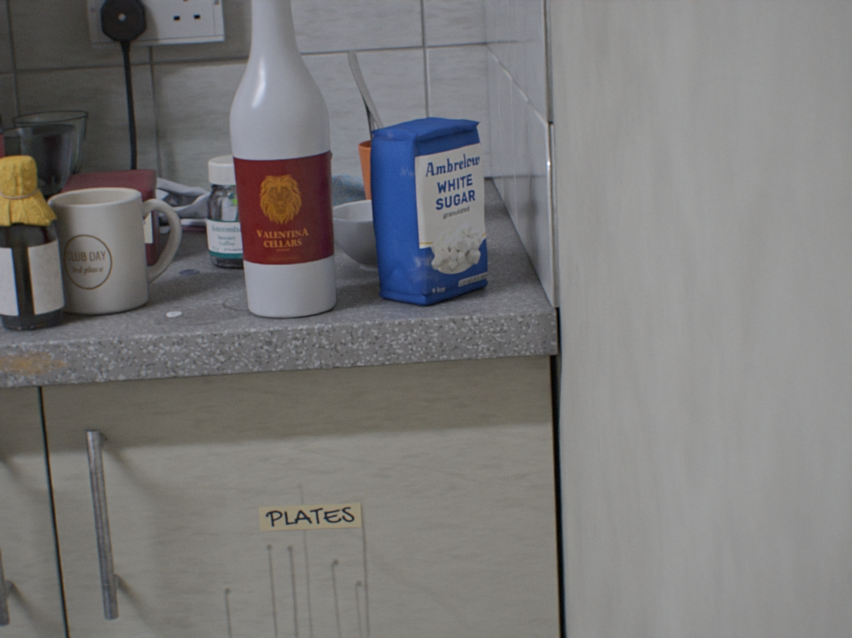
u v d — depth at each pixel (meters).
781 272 0.700
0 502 1.571
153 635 1.607
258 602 1.603
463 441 1.574
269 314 1.529
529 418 1.571
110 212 1.551
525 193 1.688
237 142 1.503
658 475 1.038
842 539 0.631
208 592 1.599
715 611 0.883
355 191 1.929
